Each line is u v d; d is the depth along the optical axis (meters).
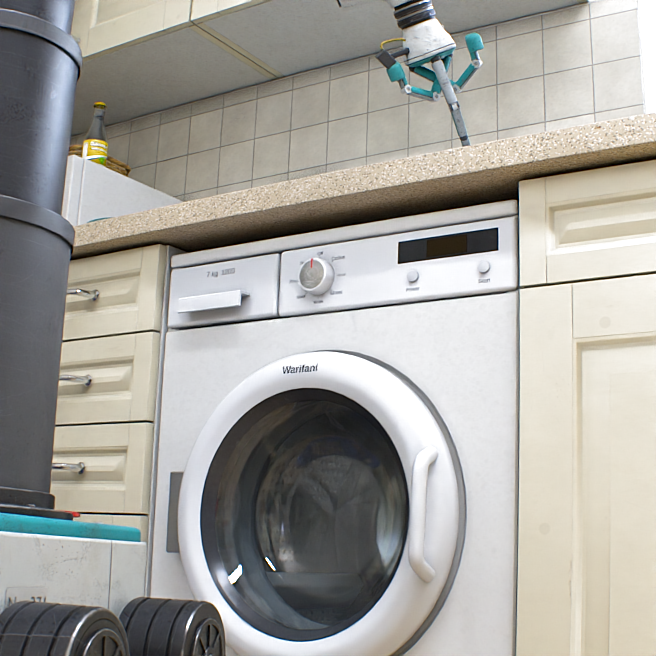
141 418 1.626
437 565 1.287
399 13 1.530
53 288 0.792
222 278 1.607
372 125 2.208
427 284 1.407
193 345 1.619
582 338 1.258
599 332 1.247
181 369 1.623
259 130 2.380
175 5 2.159
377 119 2.204
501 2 2.006
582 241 1.289
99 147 2.251
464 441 1.338
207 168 2.446
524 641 1.223
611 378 1.229
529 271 1.313
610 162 1.282
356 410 1.405
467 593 1.294
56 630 0.605
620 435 1.210
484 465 1.316
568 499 1.228
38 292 0.774
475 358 1.352
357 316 1.464
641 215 1.246
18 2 0.807
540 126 1.989
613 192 1.270
